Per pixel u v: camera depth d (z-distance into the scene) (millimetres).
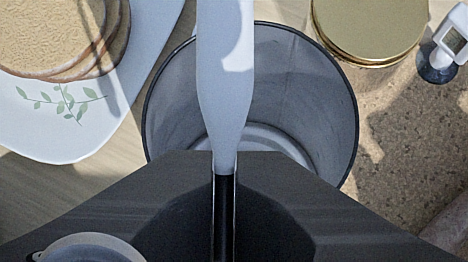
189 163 187
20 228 629
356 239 148
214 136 186
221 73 185
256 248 172
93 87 656
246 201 174
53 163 628
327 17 581
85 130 640
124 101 643
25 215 632
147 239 155
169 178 178
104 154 648
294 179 177
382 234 149
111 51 648
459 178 643
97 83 657
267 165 186
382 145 650
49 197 637
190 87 532
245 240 175
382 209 636
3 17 631
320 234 150
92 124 641
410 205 637
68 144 635
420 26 580
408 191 640
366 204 637
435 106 660
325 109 527
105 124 639
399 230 151
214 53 186
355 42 576
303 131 611
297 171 182
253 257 173
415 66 670
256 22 468
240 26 187
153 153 495
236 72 185
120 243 116
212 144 186
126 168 645
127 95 645
